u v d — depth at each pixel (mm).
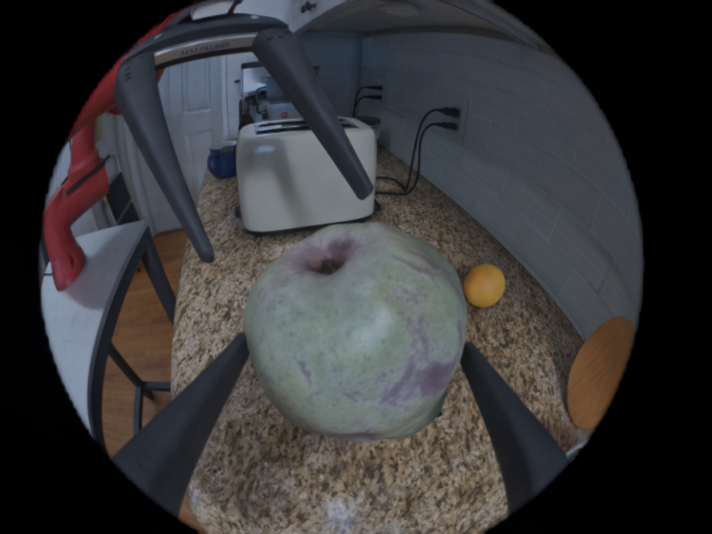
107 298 393
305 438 269
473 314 412
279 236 550
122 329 1372
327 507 204
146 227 598
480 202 615
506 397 62
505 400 61
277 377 69
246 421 277
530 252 490
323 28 828
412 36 651
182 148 1818
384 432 76
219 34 111
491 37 384
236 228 569
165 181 78
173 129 1696
